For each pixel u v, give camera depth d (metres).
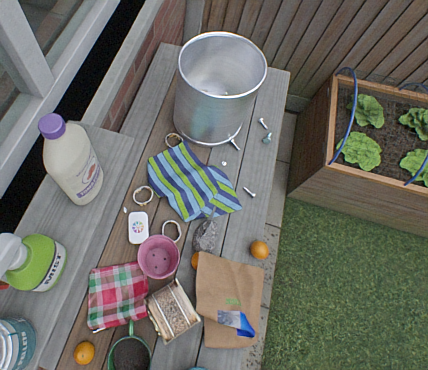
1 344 0.395
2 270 0.363
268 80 1.150
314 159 1.537
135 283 0.810
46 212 0.581
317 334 1.478
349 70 1.558
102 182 0.604
